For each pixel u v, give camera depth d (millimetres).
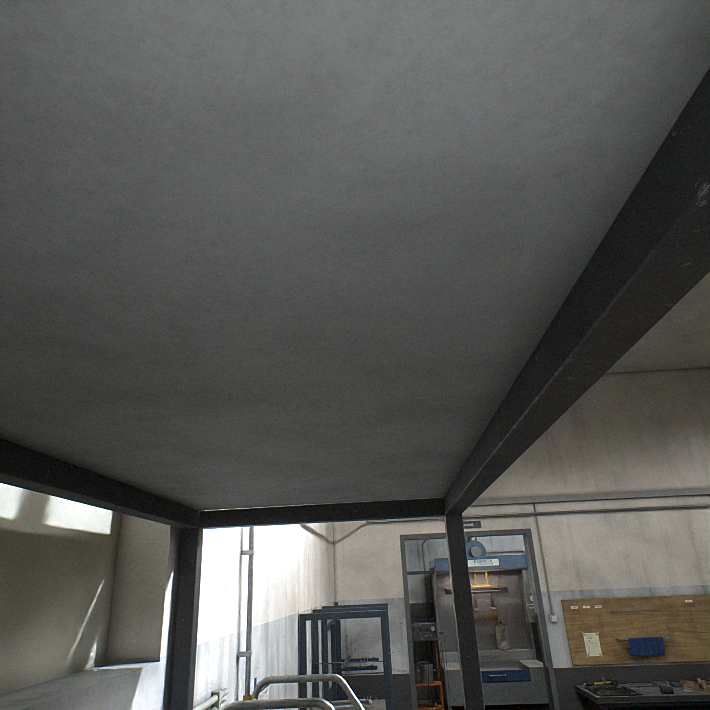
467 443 1022
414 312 514
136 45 252
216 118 293
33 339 531
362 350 592
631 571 6004
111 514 1590
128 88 273
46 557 1280
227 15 241
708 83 277
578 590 5967
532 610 8881
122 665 1460
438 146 318
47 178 329
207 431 865
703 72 280
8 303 465
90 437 866
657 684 5384
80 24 242
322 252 414
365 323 531
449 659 9527
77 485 1044
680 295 395
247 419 814
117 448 939
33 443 883
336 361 618
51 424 792
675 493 6223
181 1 235
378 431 913
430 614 10126
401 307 503
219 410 767
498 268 447
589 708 5470
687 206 301
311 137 308
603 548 6105
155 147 310
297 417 816
